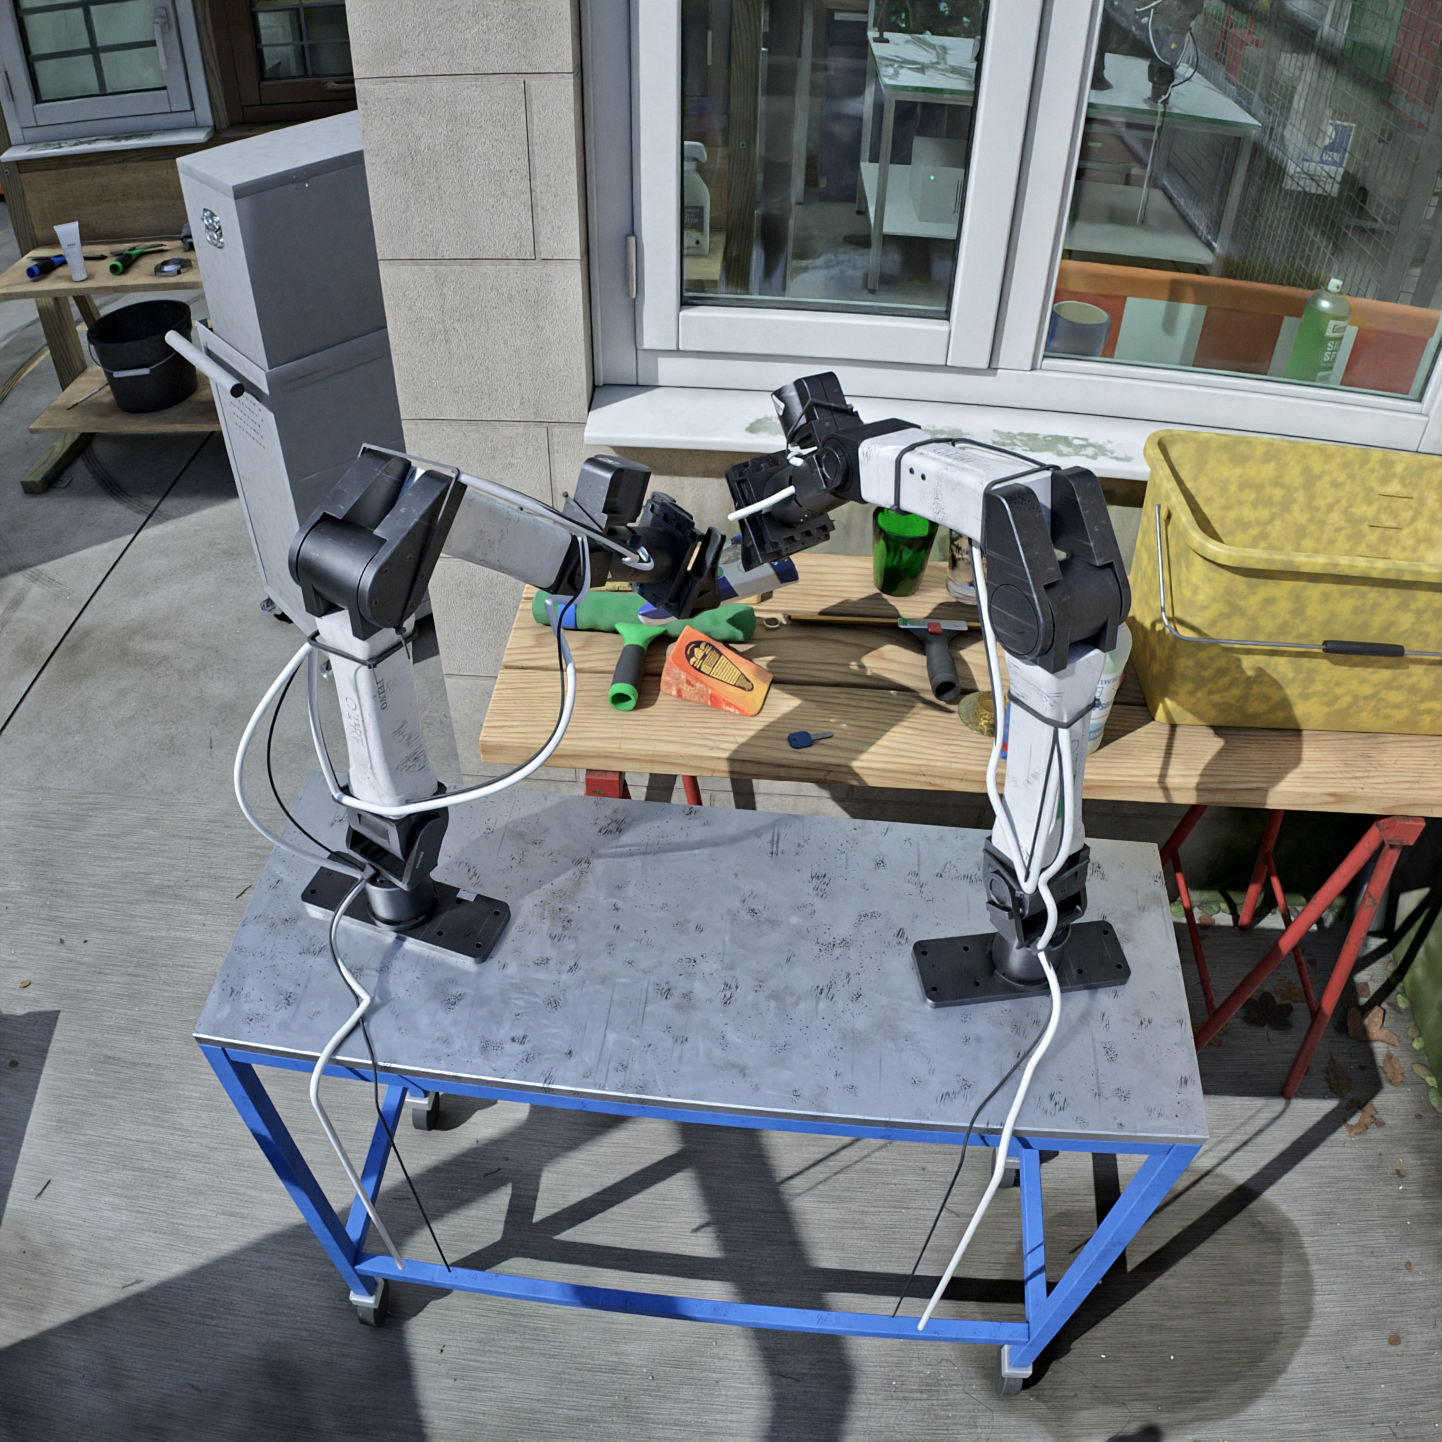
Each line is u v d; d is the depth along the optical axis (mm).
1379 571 1137
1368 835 1343
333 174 1830
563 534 1028
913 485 937
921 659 1424
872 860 1164
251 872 2113
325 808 1204
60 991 1906
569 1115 1780
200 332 2132
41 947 1971
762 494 1154
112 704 2438
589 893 1130
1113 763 1300
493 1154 1728
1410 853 1957
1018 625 840
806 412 1058
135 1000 1901
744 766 1310
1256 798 1287
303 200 1821
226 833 2180
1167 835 1966
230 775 2290
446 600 1725
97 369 3197
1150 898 1129
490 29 1158
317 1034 1009
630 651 1376
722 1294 1577
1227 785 1278
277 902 1114
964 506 884
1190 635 1242
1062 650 837
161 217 2819
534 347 1431
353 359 2062
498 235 1329
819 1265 1608
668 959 1076
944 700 1350
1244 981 1568
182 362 2960
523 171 1272
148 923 2020
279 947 1075
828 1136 1759
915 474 929
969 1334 1342
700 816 1204
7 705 2433
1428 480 1323
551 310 1394
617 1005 1040
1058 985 979
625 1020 1028
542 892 1130
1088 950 1072
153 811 2216
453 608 1734
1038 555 814
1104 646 860
